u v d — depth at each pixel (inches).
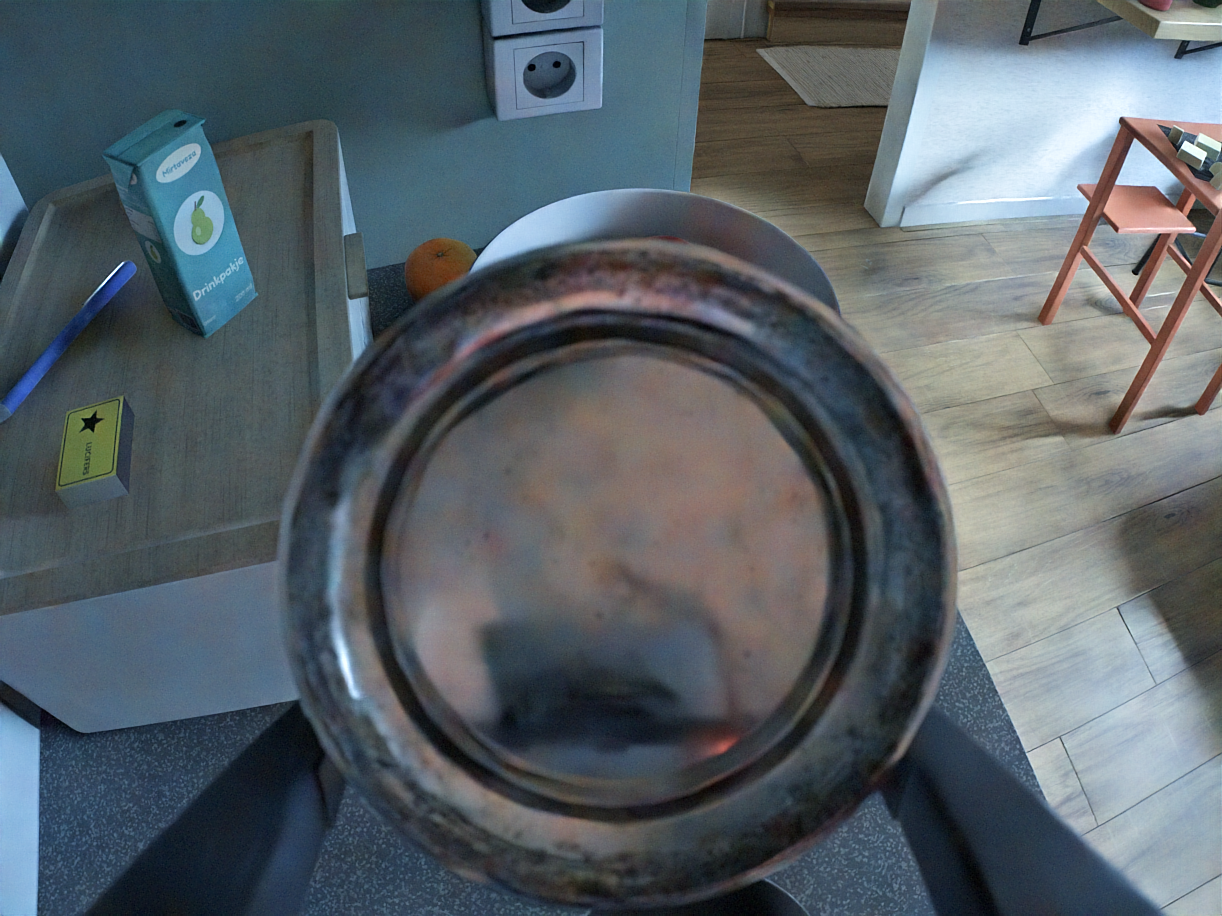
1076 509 65.59
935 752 4.56
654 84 25.16
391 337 4.43
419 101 23.51
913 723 4.48
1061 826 3.80
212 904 3.33
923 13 68.64
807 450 5.12
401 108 23.52
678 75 25.08
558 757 5.17
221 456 14.83
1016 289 83.33
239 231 19.09
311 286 17.66
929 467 4.50
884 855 16.41
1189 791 49.48
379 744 4.74
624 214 25.12
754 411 5.23
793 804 4.80
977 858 3.68
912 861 16.28
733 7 114.07
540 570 5.18
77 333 16.77
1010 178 86.93
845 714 4.94
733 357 5.01
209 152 14.39
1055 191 90.27
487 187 26.76
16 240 20.52
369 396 4.68
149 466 14.66
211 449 14.93
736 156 96.52
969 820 3.96
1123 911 3.14
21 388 15.49
